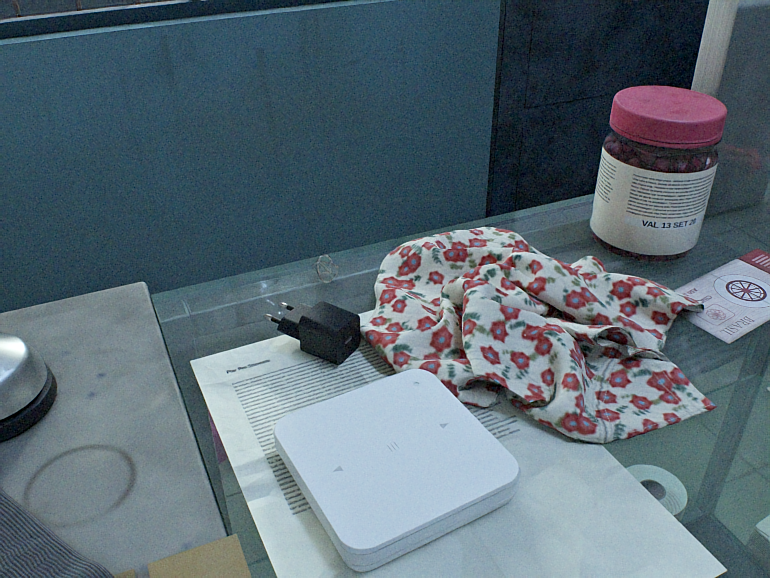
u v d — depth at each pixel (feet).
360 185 6.644
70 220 5.673
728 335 1.759
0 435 1.455
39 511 1.319
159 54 5.335
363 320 1.822
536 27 6.582
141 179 5.753
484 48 6.468
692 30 7.379
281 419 1.422
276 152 6.130
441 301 1.764
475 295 1.626
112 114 5.407
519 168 7.331
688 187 1.907
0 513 1.299
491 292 1.684
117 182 5.683
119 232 5.896
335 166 6.436
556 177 7.603
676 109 1.887
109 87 5.302
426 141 6.705
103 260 5.957
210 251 6.335
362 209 6.785
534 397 1.499
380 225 6.963
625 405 1.540
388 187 6.784
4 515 1.296
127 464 1.418
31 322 1.826
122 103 5.398
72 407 1.558
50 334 1.783
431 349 1.636
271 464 1.414
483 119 6.849
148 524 1.295
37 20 5.032
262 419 1.522
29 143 5.257
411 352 1.625
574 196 7.851
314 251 6.794
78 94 5.234
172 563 1.222
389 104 6.352
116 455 1.439
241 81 5.698
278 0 5.673
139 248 6.040
